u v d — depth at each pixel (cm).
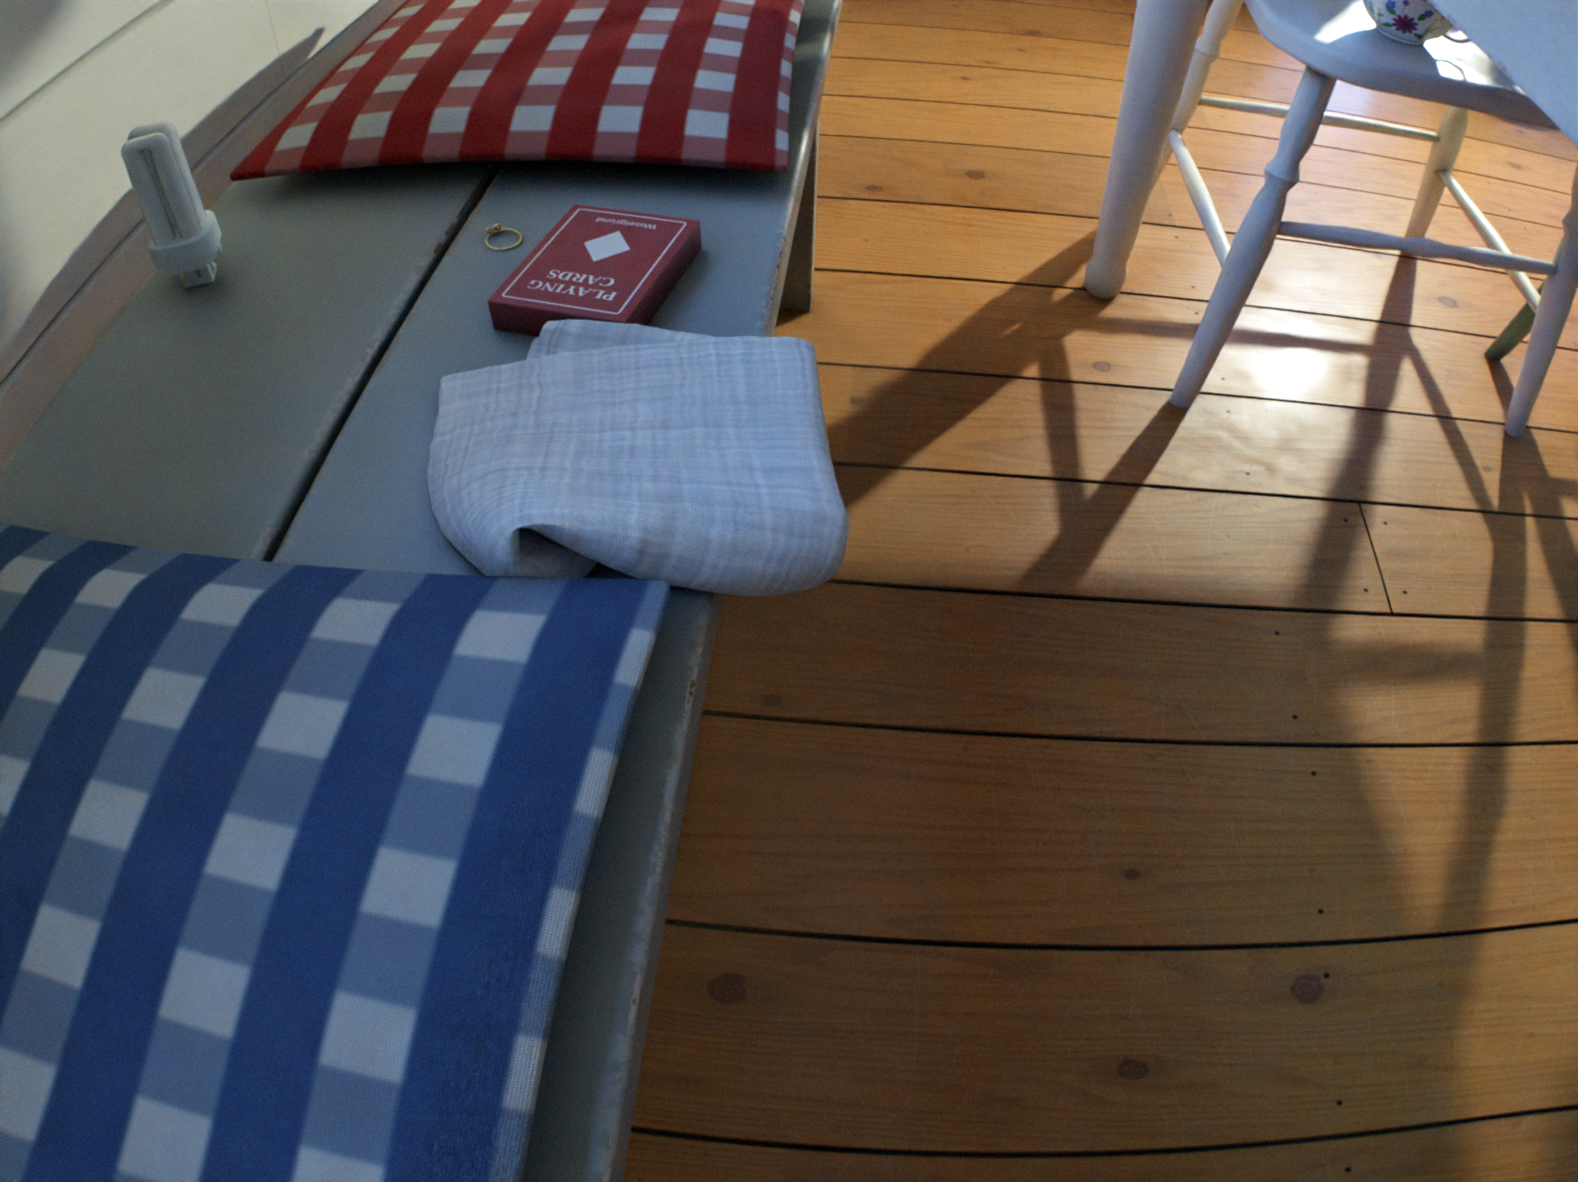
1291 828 77.1
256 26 70.2
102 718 28.3
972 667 88.2
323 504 41.0
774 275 52.1
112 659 30.1
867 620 91.5
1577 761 79.7
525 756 29.5
